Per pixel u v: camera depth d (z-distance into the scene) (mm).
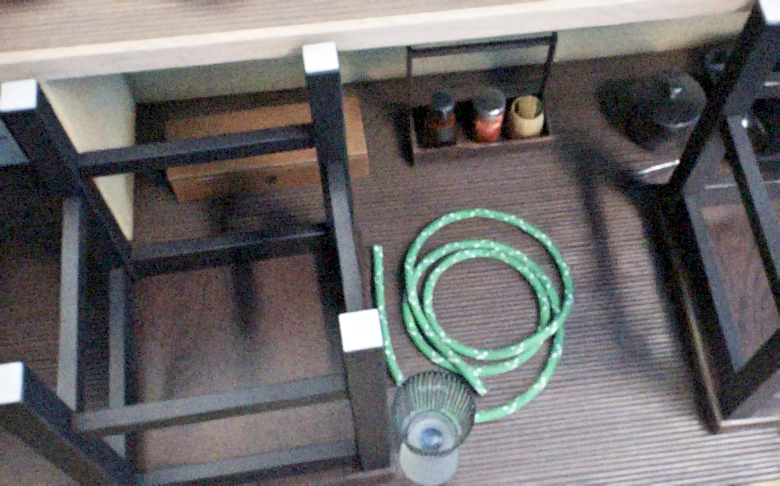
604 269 1167
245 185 1208
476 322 1131
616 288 1154
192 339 1083
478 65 1323
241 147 916
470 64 1319
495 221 1203
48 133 834
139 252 1085
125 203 1173
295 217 1206
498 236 1192
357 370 723
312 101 857
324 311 1101
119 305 1051
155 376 1060
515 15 857
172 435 1026
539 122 1220
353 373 727
